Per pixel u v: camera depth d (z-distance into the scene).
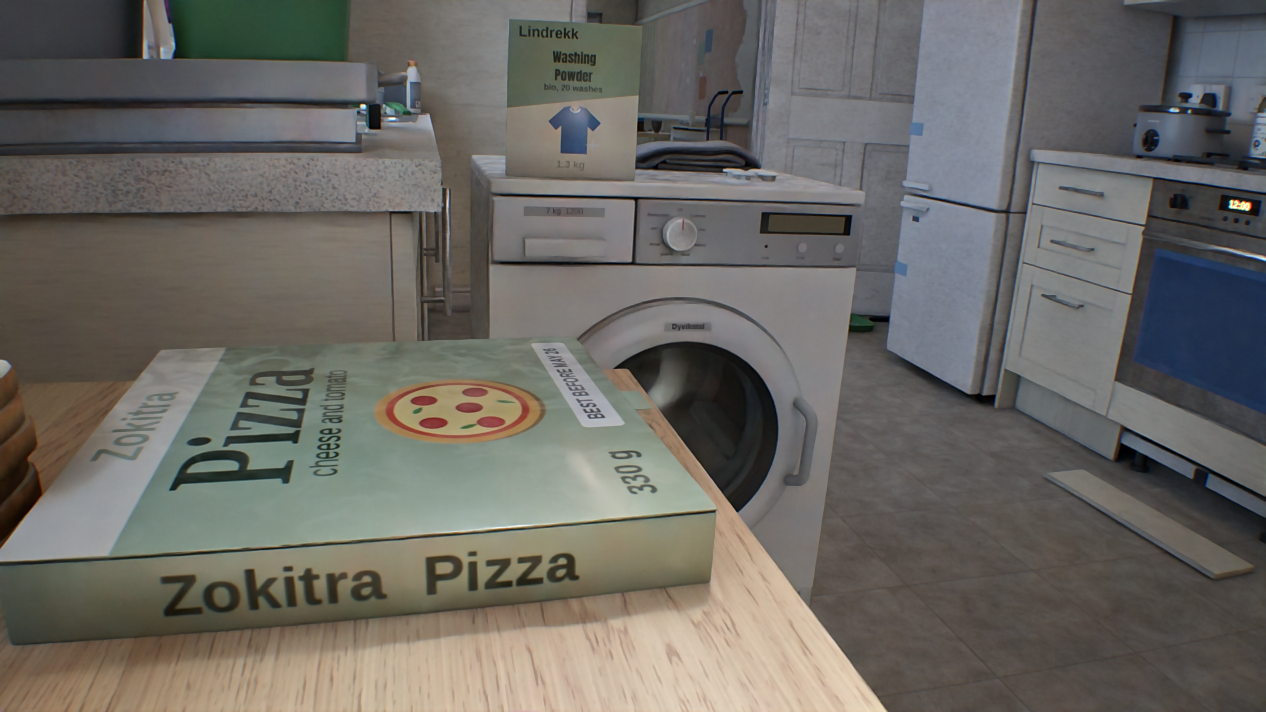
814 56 3.906
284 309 0.664
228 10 0.686
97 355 0.641
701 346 1.320
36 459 0.442
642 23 9.872
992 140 2.763
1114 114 2.764
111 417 0.413
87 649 0.290
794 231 1.324
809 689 0.294
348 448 0.392
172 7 0.683
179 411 0.426
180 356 0.516
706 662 0.307
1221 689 1.450
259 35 0.700
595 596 0.347
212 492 0.341
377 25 3.570
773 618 0.337
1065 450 2.598
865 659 1.543
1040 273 2.724
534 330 1.286
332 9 0.714
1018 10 2.587
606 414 0.452
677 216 1.274
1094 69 2.697
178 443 0.387
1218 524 2.114
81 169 0.591
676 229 1.261
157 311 0.642
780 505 1.479
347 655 0.300
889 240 4.166
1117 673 1.504
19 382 0.633
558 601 0.342
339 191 0.638
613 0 10.081
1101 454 2.566
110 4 0.693
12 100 0.625
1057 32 2.629
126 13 0.715
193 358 0.514
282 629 0.313
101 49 0.695
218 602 0.304
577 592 0.344
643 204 1.260
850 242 1.352
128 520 0.313
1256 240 1.935
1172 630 1.640
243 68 0.670
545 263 1.272
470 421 0.433
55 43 0.661
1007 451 2.574
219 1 0.681
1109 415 2.440
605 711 0.279
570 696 0.286
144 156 0.617
